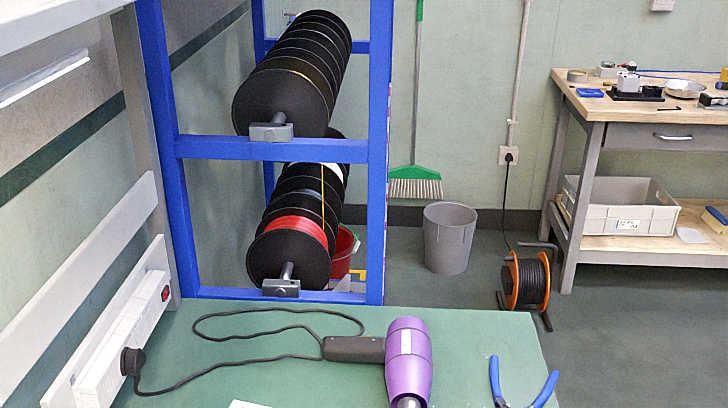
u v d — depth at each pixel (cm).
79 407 83.0
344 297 131.5
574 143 289.4
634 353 229.7
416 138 292.9
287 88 120.6
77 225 93.4
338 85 148.1
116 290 107.6
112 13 90.6
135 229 100.4
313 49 144.4
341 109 288.3
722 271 279.8
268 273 141.5
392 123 290.1
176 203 121.5
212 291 133.1
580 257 254.5
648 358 227.3
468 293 263.0
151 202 106.8
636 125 225.6
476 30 267.8
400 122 289.6
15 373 69.1
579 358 227.0
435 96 282.7
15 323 69.4
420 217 311.4
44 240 84.6
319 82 129.5
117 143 106.0
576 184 279.0
